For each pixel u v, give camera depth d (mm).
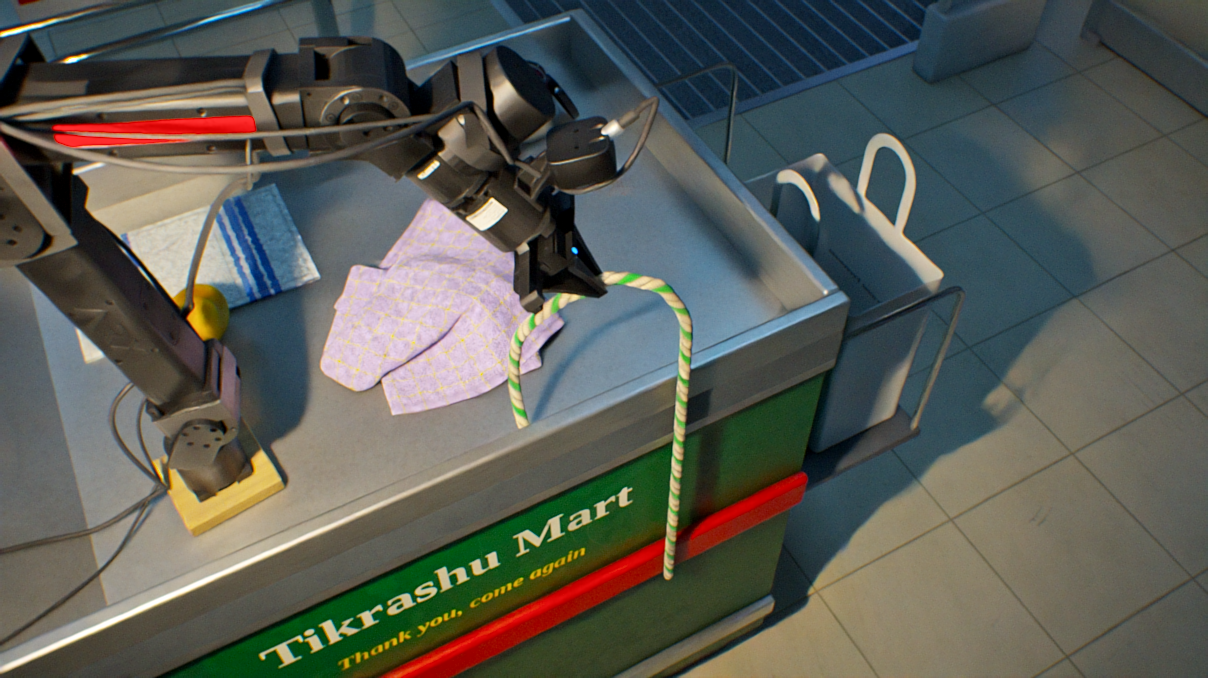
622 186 1264
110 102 643
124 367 819
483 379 1064
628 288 1158
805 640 1746
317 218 1230
